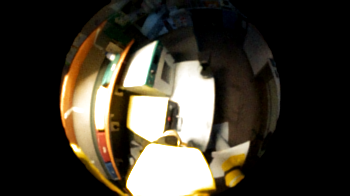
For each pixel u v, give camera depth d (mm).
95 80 312
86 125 213
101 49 283
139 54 420
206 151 859
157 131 376
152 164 52
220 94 1004
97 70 313
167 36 707
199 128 424
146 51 383
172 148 98
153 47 359
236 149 224
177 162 61
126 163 455
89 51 189
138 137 526
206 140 377
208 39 1292
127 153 522
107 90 281
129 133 610
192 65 553
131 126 491
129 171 338
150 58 336
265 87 413
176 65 627
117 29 313
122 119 555
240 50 830
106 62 373
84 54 133
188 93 519
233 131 737
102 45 280
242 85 801
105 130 243
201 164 53
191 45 805
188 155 77
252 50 419
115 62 300
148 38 743
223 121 881
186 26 518
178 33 638
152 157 66
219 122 912
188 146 141
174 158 69
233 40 924
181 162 61
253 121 538
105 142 222
